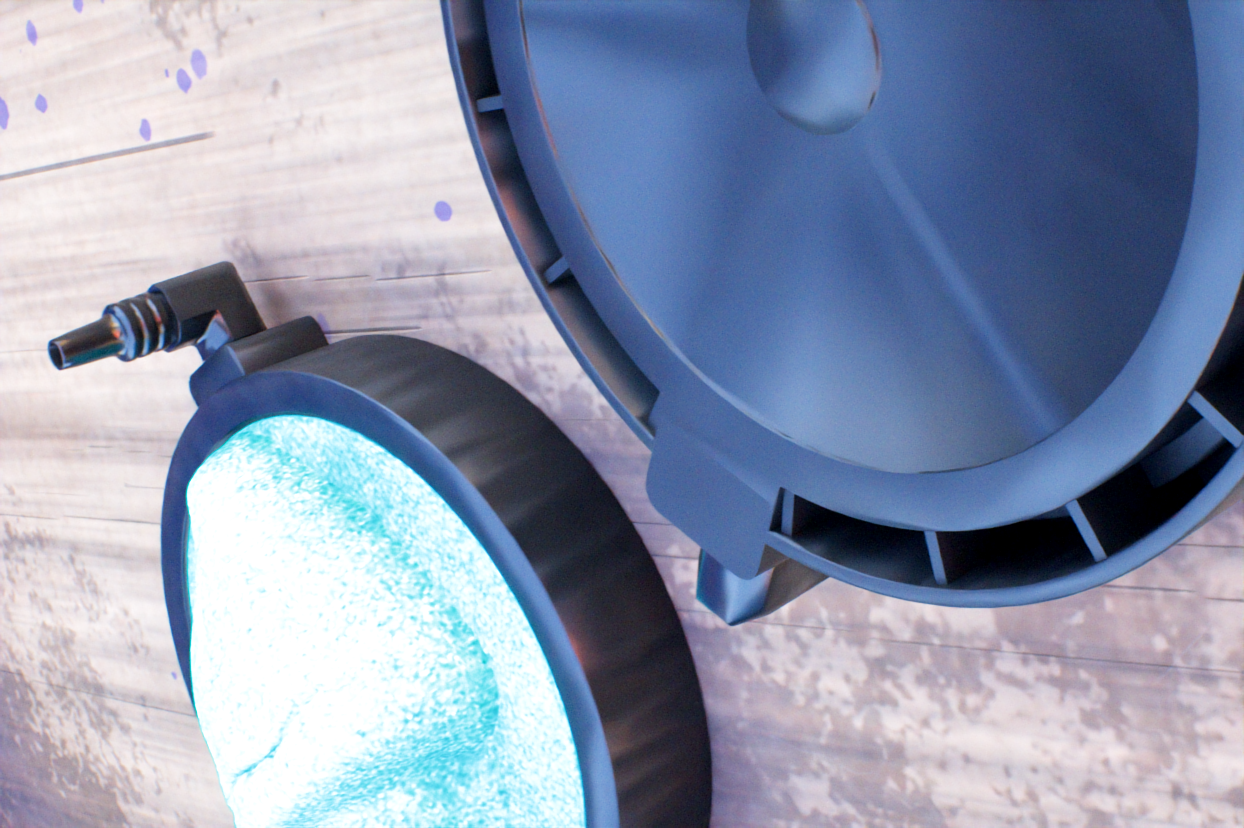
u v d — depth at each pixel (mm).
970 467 187
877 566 204
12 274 397
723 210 200
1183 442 181
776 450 206
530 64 214
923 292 184
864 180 185
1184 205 160
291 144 319
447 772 299
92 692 430
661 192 206
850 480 199
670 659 287
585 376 288
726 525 216
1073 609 240
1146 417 169
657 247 209
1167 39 155
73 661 432
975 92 172
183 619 350
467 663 290
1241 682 226
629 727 281
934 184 179
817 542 209
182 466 334
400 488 293
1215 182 156
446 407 291
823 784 280
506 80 217
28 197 383
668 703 287
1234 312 160
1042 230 171
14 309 401
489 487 282
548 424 294
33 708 455
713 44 193
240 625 299
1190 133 157
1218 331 161
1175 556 228
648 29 199
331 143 311
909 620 259
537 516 282
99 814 448
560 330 226
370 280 315
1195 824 237
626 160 208
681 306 210
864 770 274
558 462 290
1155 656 234
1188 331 163
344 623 292
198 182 340
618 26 202
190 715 402
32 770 467
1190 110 156
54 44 360
